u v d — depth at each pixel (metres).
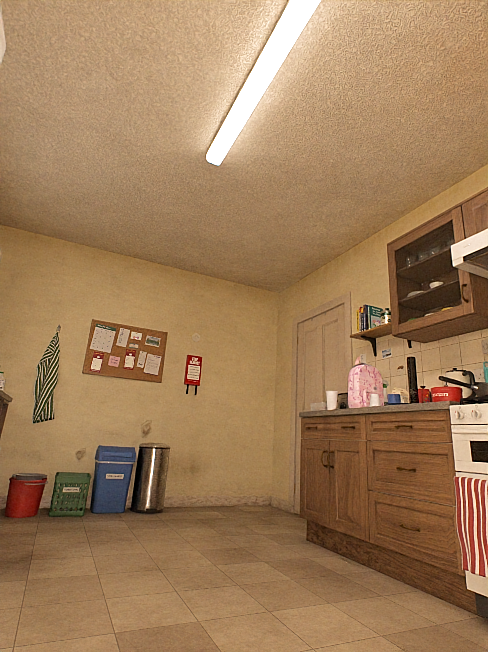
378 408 2.252
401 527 1.938
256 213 3.277
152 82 2.125
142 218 3.462
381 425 2.235
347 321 3.563
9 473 3.268
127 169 2.834
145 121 2.391
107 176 2.926
